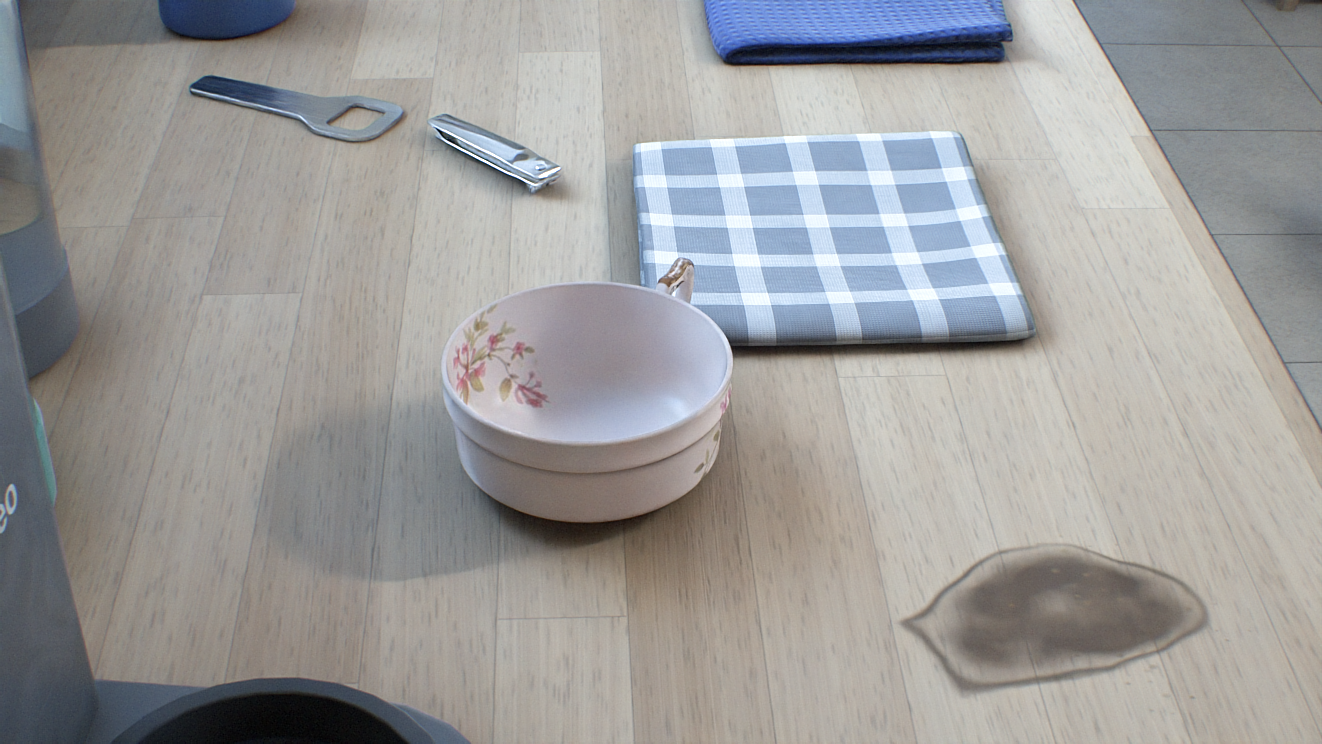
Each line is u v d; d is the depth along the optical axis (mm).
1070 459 667
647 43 958
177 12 952
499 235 792
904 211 800
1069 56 956
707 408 614
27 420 458
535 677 570
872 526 634
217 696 503
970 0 983
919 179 820
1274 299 2491
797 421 684
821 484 653
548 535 627
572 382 688
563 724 553
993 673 574
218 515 632
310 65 932
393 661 574
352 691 507
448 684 567
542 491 612
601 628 589
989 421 686
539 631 587
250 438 669
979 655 580
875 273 755
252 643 579
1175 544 627
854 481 654
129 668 568
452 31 968
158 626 585
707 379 663
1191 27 3253
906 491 650
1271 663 578
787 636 587
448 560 615
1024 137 877
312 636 583
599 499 612
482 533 627
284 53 944
